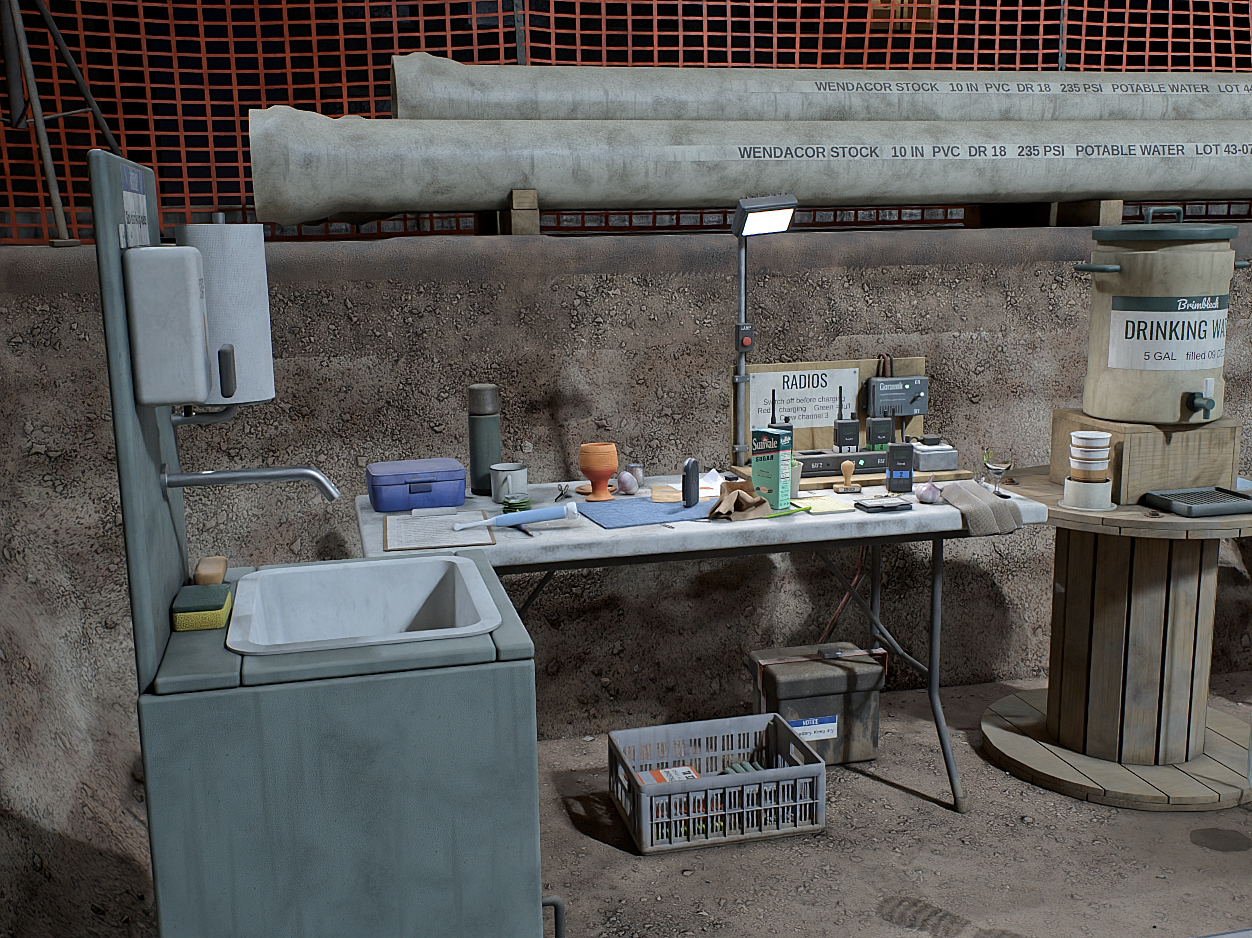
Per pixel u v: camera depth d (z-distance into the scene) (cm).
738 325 314.2
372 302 359.6
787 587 384.4
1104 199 453.6
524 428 370.5
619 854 280.0
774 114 458.8
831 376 327.6
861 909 256.1
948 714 356.1
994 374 407.2
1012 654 384.5
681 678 359.0
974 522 277.8
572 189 399.8
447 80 428.6
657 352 380.6
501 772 148.1
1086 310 415.8
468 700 145.5
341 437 364.5
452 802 147.3
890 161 420.7
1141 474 299.3
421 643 146.7
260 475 156.9
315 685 140.9
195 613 152.3
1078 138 437.4
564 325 372.6
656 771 304.4
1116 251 297.2
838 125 421.0
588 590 363.9
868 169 419.6
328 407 362.3
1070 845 281.0
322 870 145.1
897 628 382.9
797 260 387.7
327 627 178.6
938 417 404.3
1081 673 315.8
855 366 328.7
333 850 144.9
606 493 294.2
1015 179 434.3
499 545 255.7
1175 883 264.5
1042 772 308.8
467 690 145.2
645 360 379.9
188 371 135.8
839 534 272.3
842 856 277.5
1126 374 298.7
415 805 146.3
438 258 361.9
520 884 151.3
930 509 280.8
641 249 375.9
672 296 380.1
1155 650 305.7
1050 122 441.3
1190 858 274.6
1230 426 302.7
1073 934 246.3
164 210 485.1
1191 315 291.6
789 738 304.7
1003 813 296.5
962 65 544.3
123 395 132.4
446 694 144.7
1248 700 363.3
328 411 362.5
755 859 276.8
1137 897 259.4
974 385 405.5
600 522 271.8
